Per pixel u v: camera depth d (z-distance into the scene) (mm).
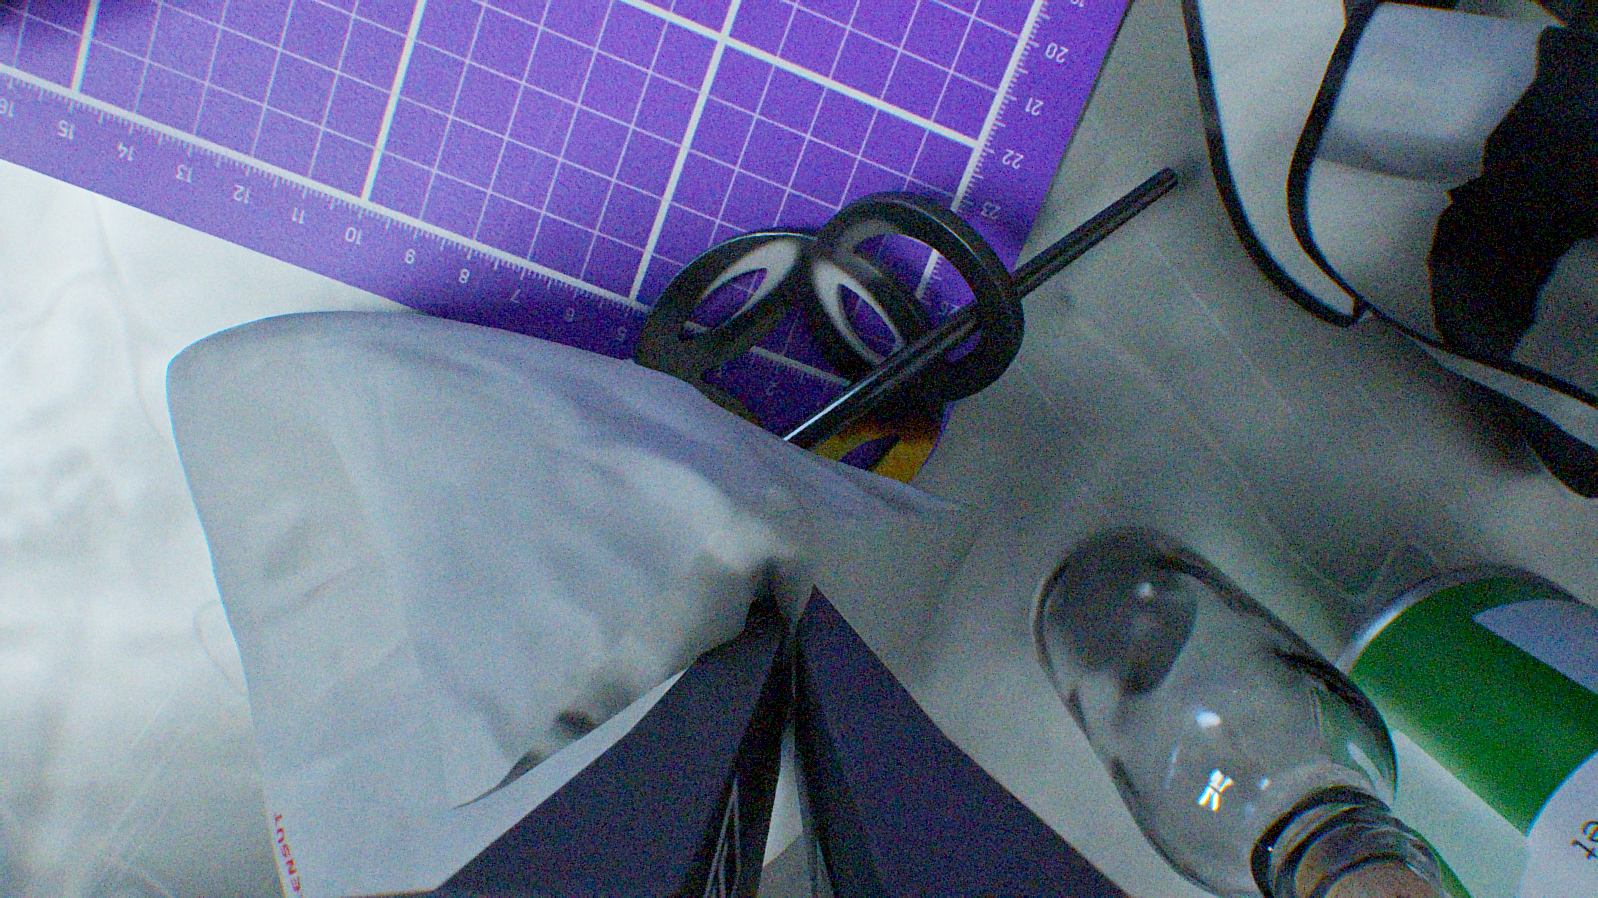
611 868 71
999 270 168
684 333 194
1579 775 165
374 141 182
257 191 183
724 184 188
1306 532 216
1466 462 215
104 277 188
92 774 211
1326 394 209
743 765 90
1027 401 205
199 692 208
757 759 98
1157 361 205
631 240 189
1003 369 181
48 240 186
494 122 183
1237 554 216
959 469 207
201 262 188
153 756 211
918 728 90
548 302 191
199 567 202
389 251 187
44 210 184
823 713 93
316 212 184
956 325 179
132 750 210
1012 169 191
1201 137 195
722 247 186
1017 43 185
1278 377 207
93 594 202
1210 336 204
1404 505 216
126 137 179
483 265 188
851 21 183
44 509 197
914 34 184
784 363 196
